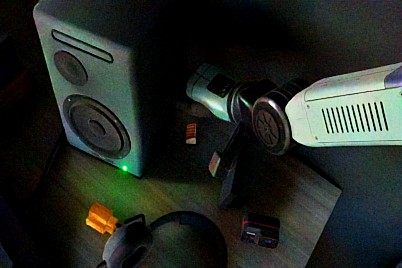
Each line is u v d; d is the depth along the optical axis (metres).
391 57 0.626
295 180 0.839
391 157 0.732
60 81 0.684
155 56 0.661
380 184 0.784
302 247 0.767
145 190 0.799
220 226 0.774
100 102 0.678
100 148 0.771
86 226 0.752
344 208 0.887
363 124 0.428
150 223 0.766
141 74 0.624
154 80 0.691
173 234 0.758
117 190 0.794
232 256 0.747
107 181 0.802
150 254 0.736
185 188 0.809
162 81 0.736
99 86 0.650
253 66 0.820
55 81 0.690
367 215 0.854
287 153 0.871
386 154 0.735
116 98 0.653
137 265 0.712
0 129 0.842
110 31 0.590
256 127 0.573
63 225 0.749
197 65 0.928
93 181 0.800
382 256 0.897
